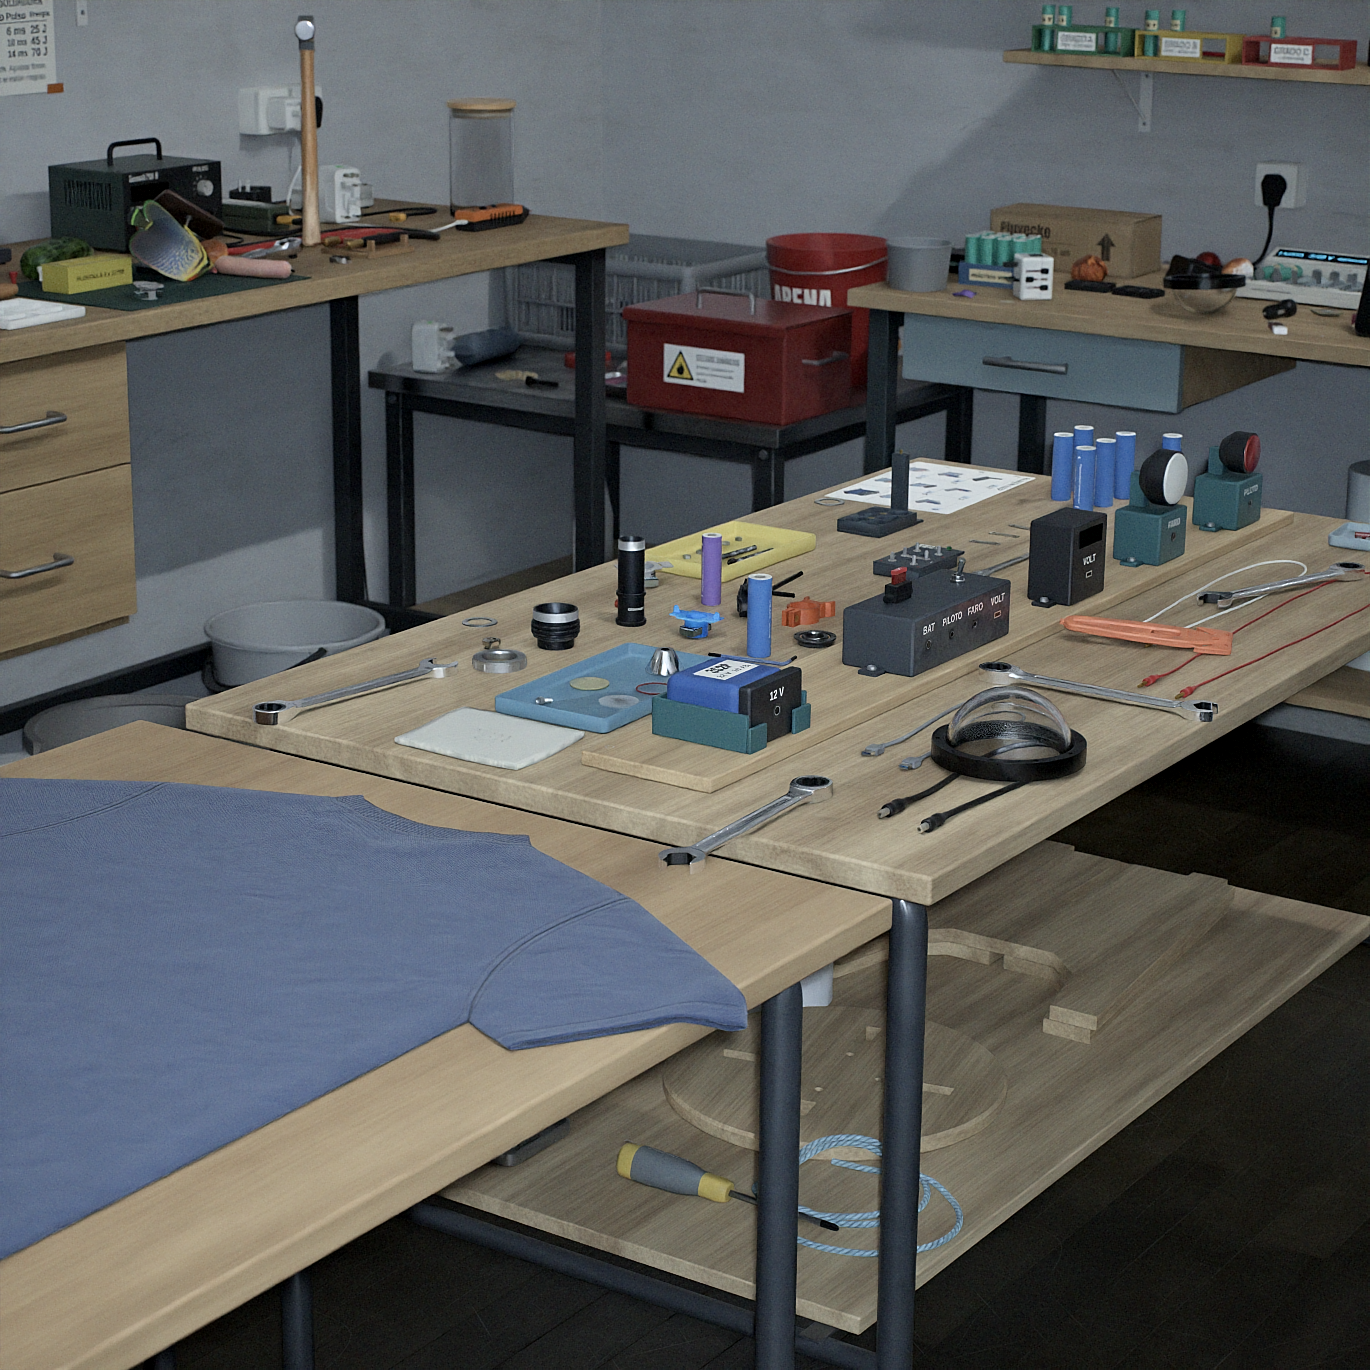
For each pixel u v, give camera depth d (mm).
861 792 2221
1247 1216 3230
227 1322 2981
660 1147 2552
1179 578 2851
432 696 2448
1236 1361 2927
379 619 4632
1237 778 4697
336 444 4934
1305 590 2812
